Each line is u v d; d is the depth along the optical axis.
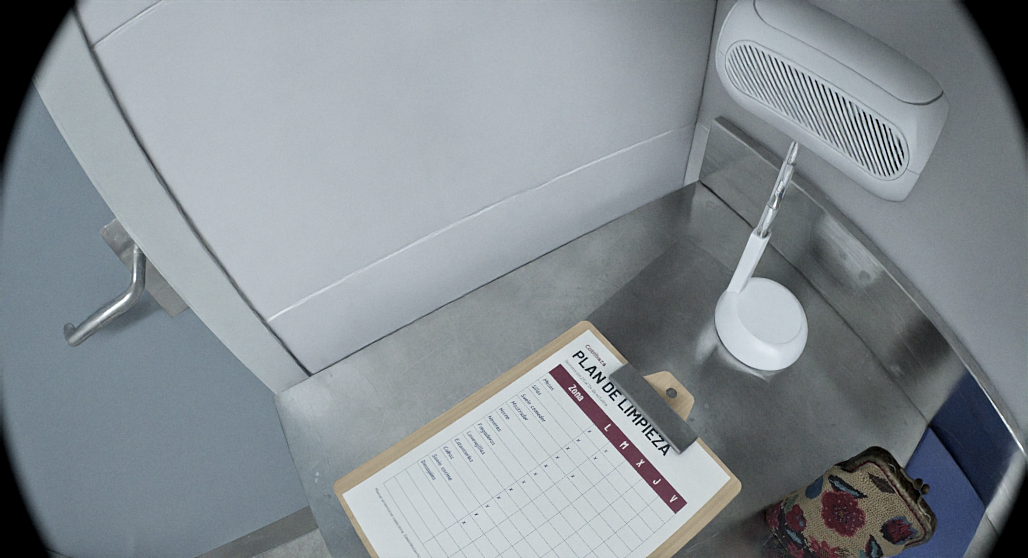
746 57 0.257
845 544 0.248
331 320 0.484
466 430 0.419
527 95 0.412
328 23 0.270
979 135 0.230
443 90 0.364
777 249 0.518
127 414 0.512
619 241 0.540
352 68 0.307
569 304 0.495
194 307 0.359
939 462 0.339
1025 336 0.239
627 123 0.509
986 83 0.200
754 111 0.292
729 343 0.445
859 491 0.232
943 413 0.346
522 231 0.552
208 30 0.221
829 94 0.224
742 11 0.250
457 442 0.413
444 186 0.442
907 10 0.236
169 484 0.671
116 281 0.390
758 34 0.243
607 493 0.378
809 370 0.429
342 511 0.381
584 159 0.517
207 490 0.751
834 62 0.214
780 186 0.344
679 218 0.556
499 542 0.360
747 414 0.411
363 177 0.384
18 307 0.304
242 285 0.385
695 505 0.364
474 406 0.434
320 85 0.302
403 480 0.394
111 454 0.534
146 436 0.563
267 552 1.116
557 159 0.495
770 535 0.342
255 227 0.354
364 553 0.359
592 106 0.463
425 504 0.381
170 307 0.456
